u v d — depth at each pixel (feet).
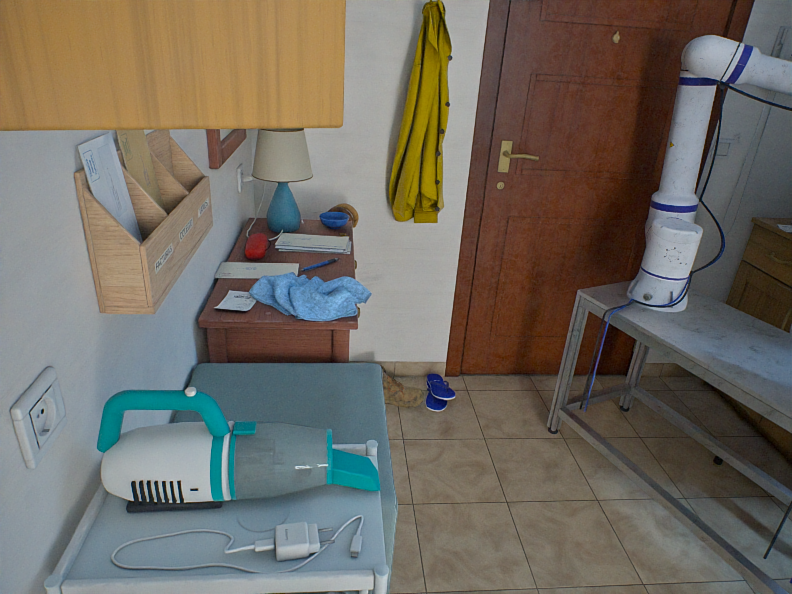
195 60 0.874
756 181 7.656
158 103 0.877
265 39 0.904
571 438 7.437
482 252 7.774
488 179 7.321
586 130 7.149
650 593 5.380
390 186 6.996
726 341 5.680
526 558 5.662
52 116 0.825
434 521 6.019
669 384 8.800
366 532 2.316
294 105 0.968
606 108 7.048
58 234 2.156
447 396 7.694
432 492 6.401
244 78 0.915
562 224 7.693
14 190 1.857
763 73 5.373
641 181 7.517
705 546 5.937
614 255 7.973
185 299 3.989
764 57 5.368
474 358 8.542
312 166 7.043
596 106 7.026
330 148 6.965
